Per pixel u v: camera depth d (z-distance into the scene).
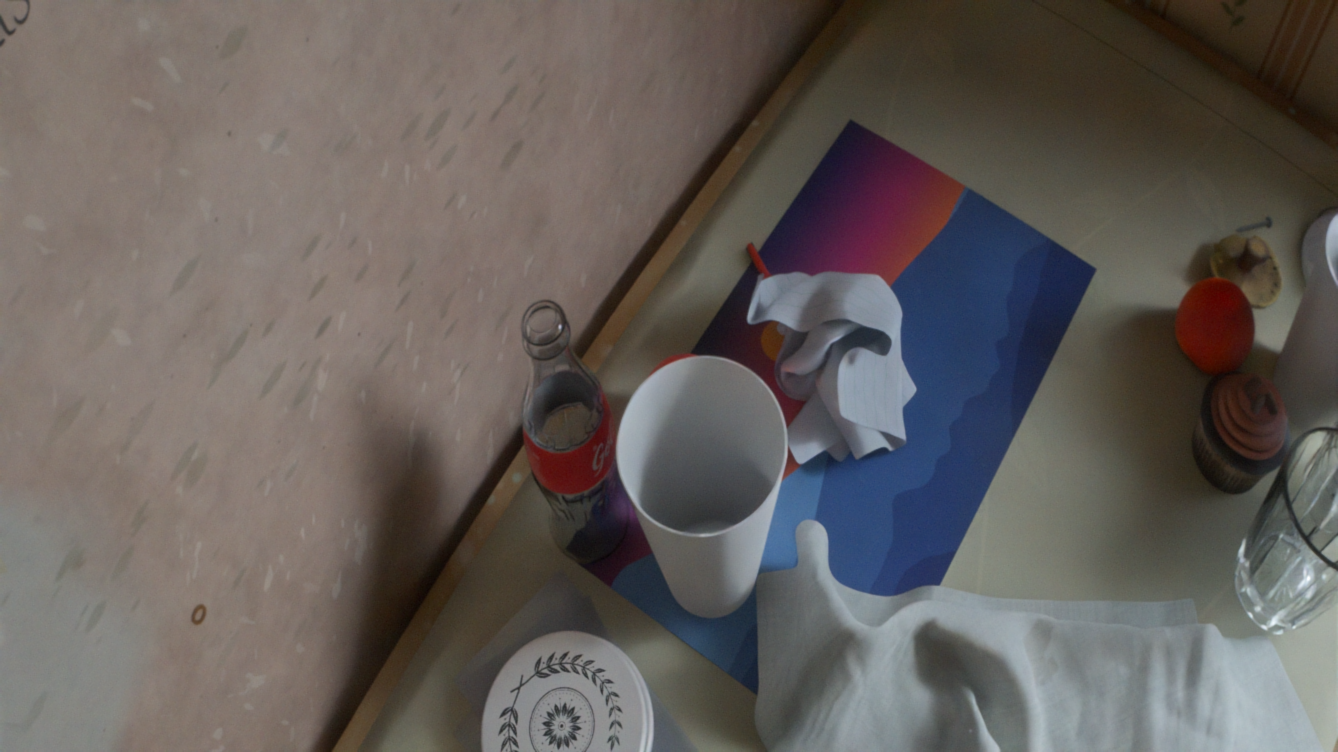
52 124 0.278
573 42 0.525
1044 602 0.630
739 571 0.565
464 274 0.541
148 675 0.445
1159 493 0.654
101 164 0.304
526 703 0.590
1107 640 0.608
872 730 0.601
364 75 0.402
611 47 0.559
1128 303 0.694
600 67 0.559
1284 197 0.729
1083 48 0.763
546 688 0.593
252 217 0.384
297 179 0.397
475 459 0.643
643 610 0.625
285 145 0.382
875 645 0.562
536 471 0.549
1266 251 0.668
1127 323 0.689
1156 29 0.775
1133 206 0.719
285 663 0.548
